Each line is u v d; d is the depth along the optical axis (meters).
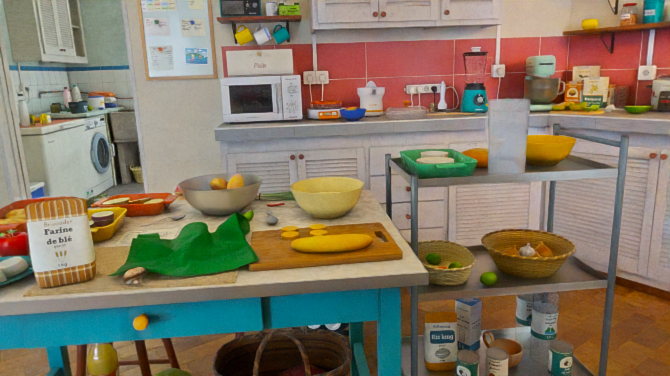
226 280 1.061
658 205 2.510
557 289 1.532
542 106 2.985
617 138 2.643
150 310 1.077
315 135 2.760
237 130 2.714
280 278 1.072
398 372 1.183
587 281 1.536
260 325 1.109
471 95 3.038
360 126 2.773
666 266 2.526
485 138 2.942
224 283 1.053
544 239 1.784
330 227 1.356
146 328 1.085
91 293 1.030
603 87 3.088
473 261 1.595
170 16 3.103
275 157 2.827
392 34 3.263
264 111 2.890
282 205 1.674
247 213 1.483
